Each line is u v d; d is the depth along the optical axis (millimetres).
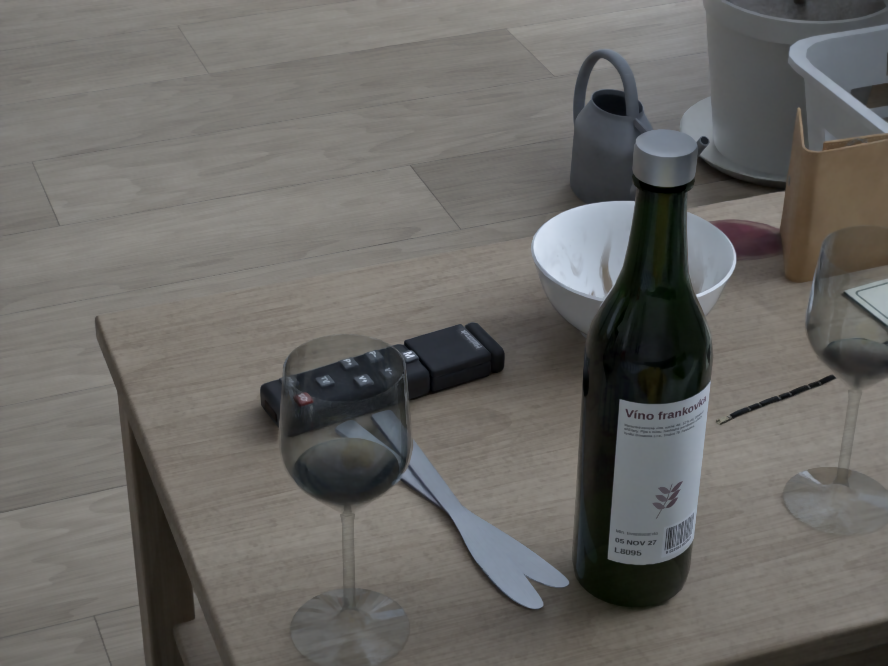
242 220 2445
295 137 2646
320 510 1212
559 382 1337
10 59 2856
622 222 1429
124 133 2652
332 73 2824
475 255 1486
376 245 2394
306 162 2583
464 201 2493
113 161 2580
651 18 3007
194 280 2318
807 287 1449
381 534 1192
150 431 1283
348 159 2591
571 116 2709
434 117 2702
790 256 1448
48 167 2564
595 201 2470
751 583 1155
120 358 1358
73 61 2852
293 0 3056
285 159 2589
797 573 1163
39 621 1791
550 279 1331
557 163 2586
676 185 993
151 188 2516
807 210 1420
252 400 1315
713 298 1334
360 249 2385
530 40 2931
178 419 1295
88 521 1919
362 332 1390
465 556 1174
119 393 1347
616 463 1074
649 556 1106
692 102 2751
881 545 1187
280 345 1374
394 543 1184
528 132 2665
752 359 1364
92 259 2359
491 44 2917
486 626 1120
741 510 1215
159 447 1268
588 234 1425
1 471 1988
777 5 2501
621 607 1135
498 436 1282
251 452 1264
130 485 1465
